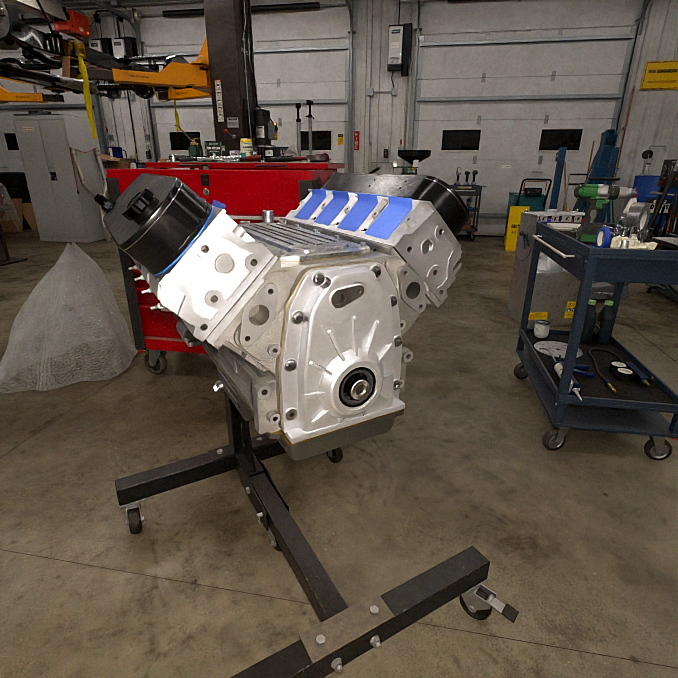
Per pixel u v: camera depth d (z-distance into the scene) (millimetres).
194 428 2067
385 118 7439
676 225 5023
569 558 1393
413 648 1131
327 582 1108
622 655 1118
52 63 3754
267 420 768
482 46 6780
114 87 5536
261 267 693
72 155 6428
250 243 680
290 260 731
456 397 2357
